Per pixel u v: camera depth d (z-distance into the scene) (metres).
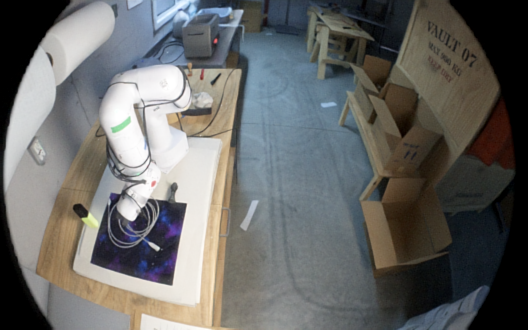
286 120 2.371
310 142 2.205
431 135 1.194
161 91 0.444
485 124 0.864
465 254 1.512
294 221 1.709
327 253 1.568
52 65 0.406
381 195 1.893
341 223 1.716
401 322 1.216
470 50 0.798
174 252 0.630
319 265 1.513
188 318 0.544
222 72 1.281
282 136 2.225
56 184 0.716
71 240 0.619
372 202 1.438
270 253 1.553
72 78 0.724
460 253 1.525
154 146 0.745
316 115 2.465
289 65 3.147
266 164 2.009
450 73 1.085
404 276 1.444
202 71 1.250
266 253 1.551
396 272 1.435
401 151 1.379
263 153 2.080
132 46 1.223
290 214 1.742
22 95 0.250
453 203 1.606
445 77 1.153
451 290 1.312
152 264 0.599
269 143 2.158
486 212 1.821
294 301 1.356
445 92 1.188
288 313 1.306
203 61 1.450
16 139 0.264
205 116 1.030
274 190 1.859
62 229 0.636
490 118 0.817
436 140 1.225
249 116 2.370
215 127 0.989
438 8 0.962
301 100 2.612
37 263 0.523
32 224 0.533
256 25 3.853
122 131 0.405
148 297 0.563
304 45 3.735
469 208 1.691
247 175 1.928
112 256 0.591
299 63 3.221
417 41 1.399
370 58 1.756
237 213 1.719
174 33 1.715
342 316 1.288
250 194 1.823
